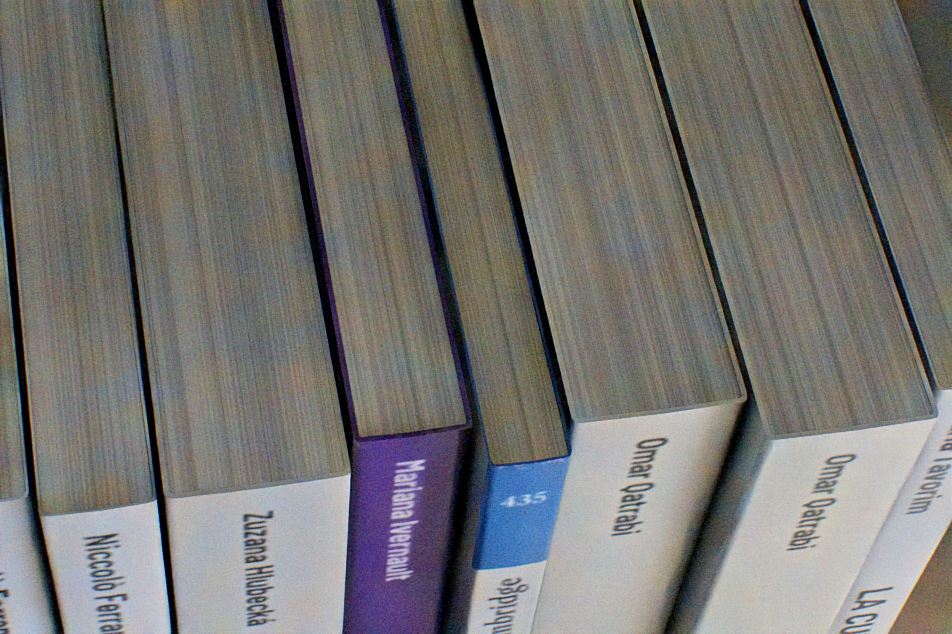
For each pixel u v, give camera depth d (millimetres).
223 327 318
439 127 338
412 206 330
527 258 331
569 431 316
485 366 316
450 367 316
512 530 326
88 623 331
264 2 350
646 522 344
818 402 317
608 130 341
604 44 350
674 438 321
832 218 335
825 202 337
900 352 323
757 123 344
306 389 314
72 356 313
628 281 326
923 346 324
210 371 314
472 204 331
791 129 344
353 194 330
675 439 322
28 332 315
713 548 350
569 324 321
